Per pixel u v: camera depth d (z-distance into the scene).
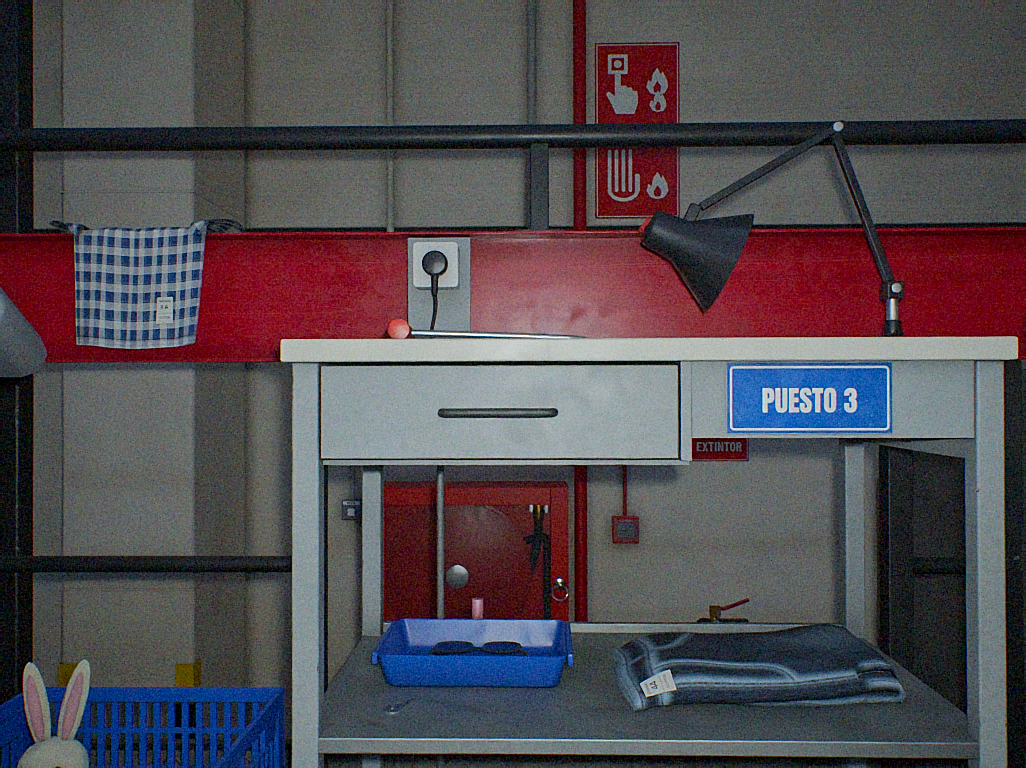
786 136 1.416
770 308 1.451
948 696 1.712
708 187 3.154
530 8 3.123
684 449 0.962
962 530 1.653
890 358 0.946
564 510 2.958
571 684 1.139
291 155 3.187
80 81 2.699
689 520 3.148
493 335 1.041
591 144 1.431
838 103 3.147
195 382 2.702
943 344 0.945
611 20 3.166
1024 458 1.446
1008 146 3.133
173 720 1.364
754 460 3.144
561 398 0.961
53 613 3.195
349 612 3.172
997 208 3.132
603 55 3.164
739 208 3.152
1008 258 1.443
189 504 2.685
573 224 3.117
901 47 3.143
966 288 1.444
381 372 0.965
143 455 2.687
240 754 1.160
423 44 3.180
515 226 3.172
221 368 2.928
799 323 1.450
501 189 3.170
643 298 1.456
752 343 0.949
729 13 3.157
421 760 1.457
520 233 1.416
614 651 1.248
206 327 1.471
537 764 1.453
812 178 3.147
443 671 1.119
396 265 1.465
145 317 1.402
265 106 3.191
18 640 1.508
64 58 2.702
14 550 1.506
